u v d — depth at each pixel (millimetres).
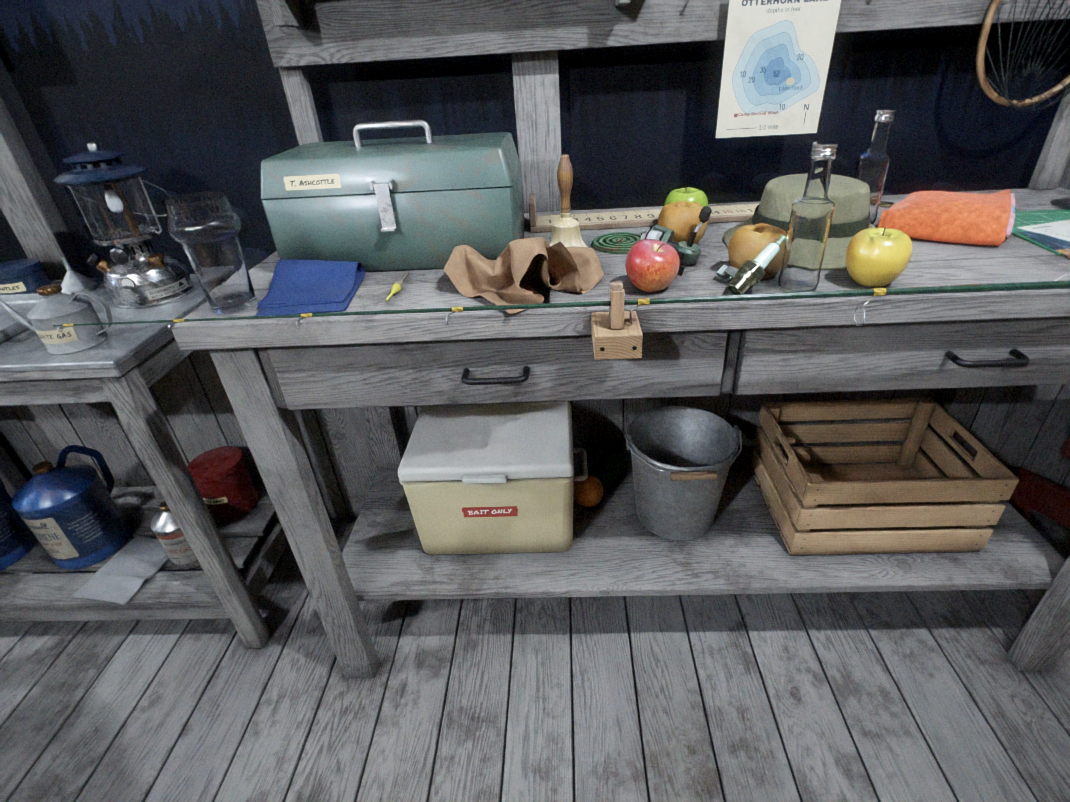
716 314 753
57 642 1400
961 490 1093
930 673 1217
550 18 1001
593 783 1070
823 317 752
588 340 803
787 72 1014
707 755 1102
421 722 1185
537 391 850
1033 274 778
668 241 879
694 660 1277
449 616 1404
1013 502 1549
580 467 1442
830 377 827
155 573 1341
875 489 1096
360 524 1360
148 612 1307
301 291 851
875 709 1159
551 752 1121
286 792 1088
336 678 1280
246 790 1091
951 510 1121
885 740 1107
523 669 1274
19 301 1179
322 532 1033
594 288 820
